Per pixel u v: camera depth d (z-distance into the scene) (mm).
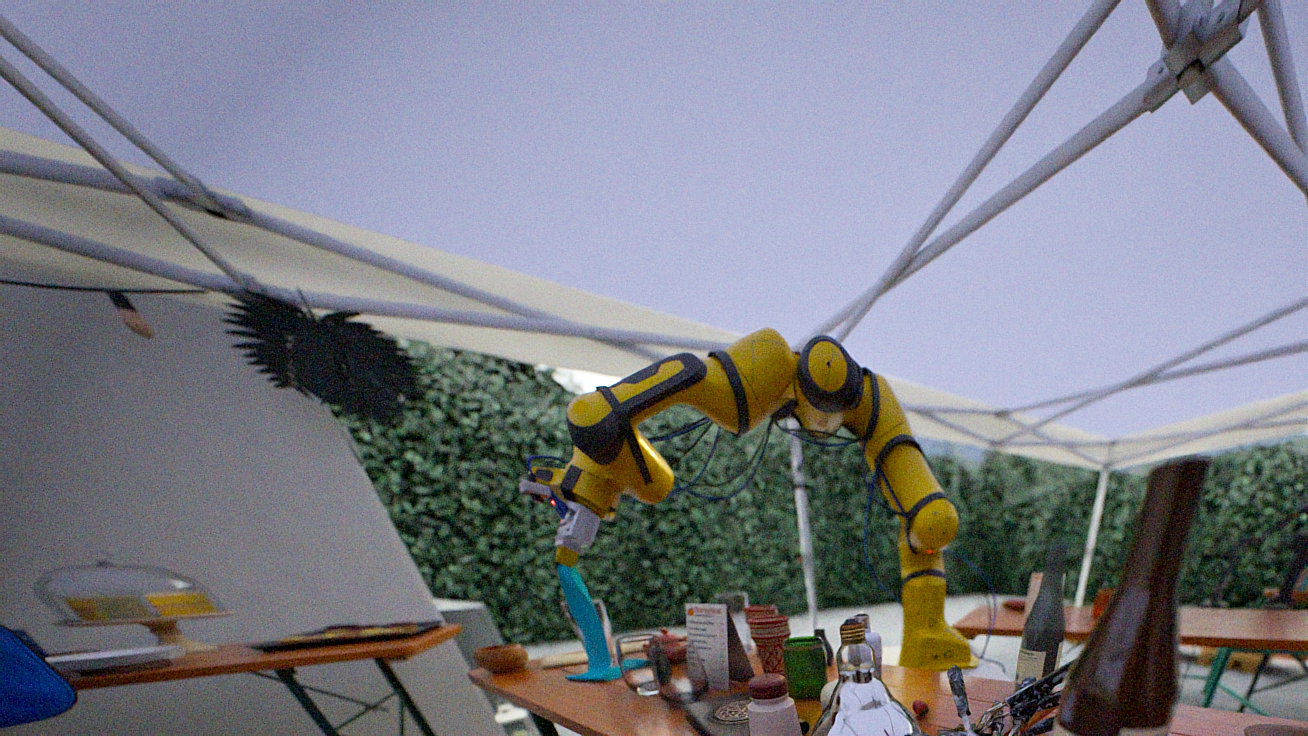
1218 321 2567
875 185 1449
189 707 1440
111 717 1357
